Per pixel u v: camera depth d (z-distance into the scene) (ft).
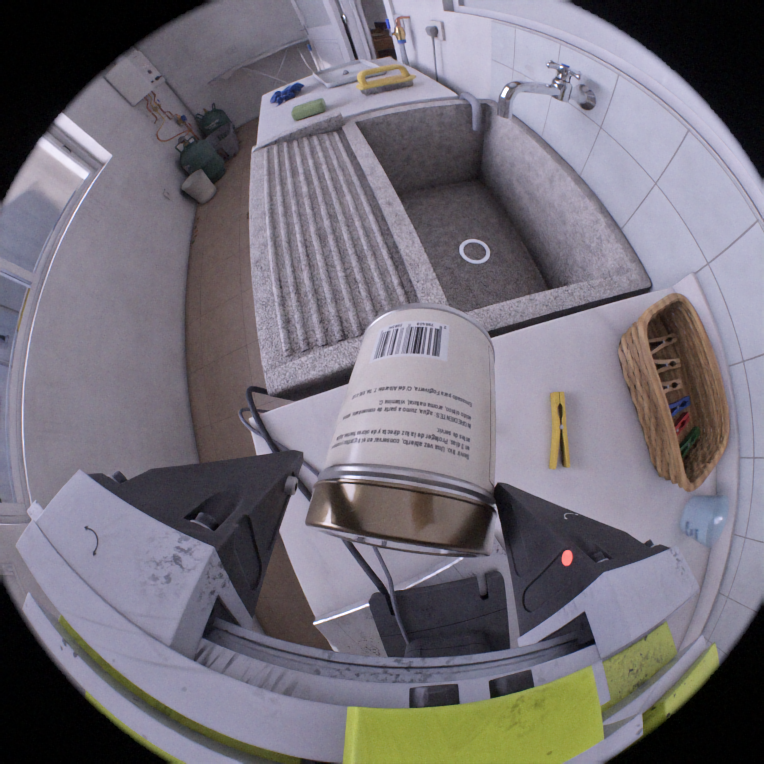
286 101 1.580
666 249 0.702
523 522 0.258
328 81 1.549
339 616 0.747
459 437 0.318
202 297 4.713
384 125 1.409
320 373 0.977
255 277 1.108
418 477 0.281
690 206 0.414
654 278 0.873
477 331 0.434
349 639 0.728
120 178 2.368
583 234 1.220
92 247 2.158
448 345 0.388
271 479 0.231
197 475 0.193
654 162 0.461
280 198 1.185
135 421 3.032
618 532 0.196
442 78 1.514
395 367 0.372
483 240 2.073
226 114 5.151
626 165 0.645
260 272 1.107
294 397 1.142
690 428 0.652
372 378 0.380
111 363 2.719
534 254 1.914
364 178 1.253
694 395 0.657
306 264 1.107
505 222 2.065
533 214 1.641
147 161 3.033
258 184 1.224
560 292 0.989
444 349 0.382
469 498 0.280
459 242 2.101
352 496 0.281
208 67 2.563
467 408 0.344
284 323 1.051
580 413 0.774
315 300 1.077
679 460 0.510
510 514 0.293
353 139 1.286
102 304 2.552
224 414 4.263
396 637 0.679
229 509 0.175
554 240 1.554
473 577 0.703
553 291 0.994
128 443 2.786
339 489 0.295
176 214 4.499
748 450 0.376
